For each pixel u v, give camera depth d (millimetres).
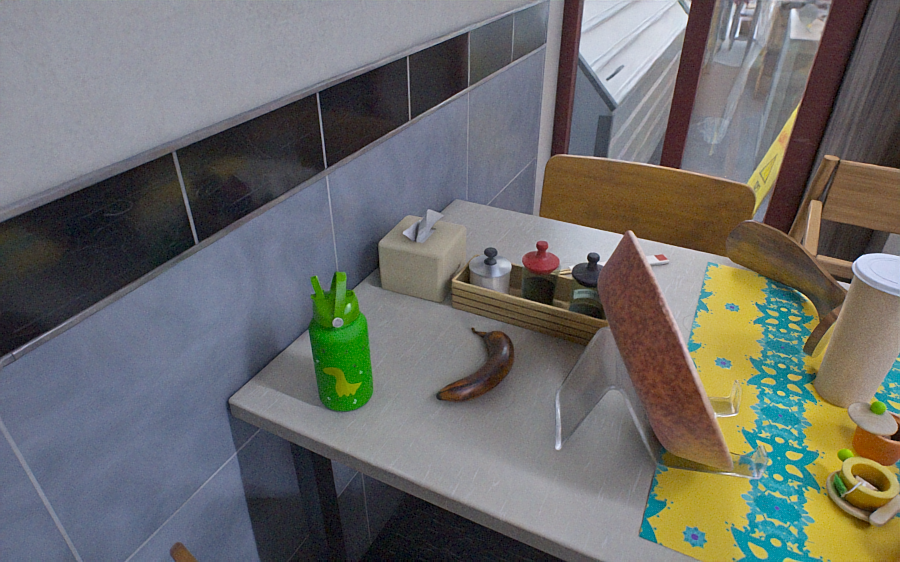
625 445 719
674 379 547
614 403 779
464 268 966
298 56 773
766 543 605
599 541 611
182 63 618
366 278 1039
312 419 759
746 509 639
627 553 599
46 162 518
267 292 820
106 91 551
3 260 498
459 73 1192
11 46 473
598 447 717
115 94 560
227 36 661
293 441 760
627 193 1345
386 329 917
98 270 579
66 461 598
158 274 642
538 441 726
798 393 789
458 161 1291
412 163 1106
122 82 563
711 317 935
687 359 533
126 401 647
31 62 488
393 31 957
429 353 868
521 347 878
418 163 1127
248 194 741
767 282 1019
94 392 608
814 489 660
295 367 843
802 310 949
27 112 494
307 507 920
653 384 566
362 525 1296
